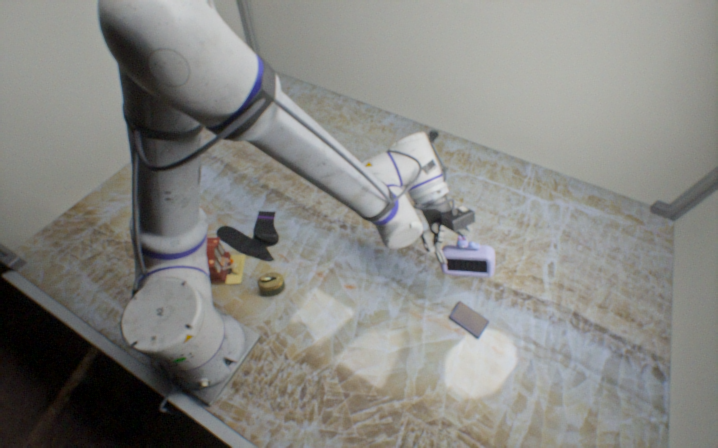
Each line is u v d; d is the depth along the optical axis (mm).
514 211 1240
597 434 849
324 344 961
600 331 996
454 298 1046
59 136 1093
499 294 1056
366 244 1150
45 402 1495
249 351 939
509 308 1031
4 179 1013
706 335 875
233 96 390
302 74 1643
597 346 971
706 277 962
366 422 855
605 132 1159
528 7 1012
